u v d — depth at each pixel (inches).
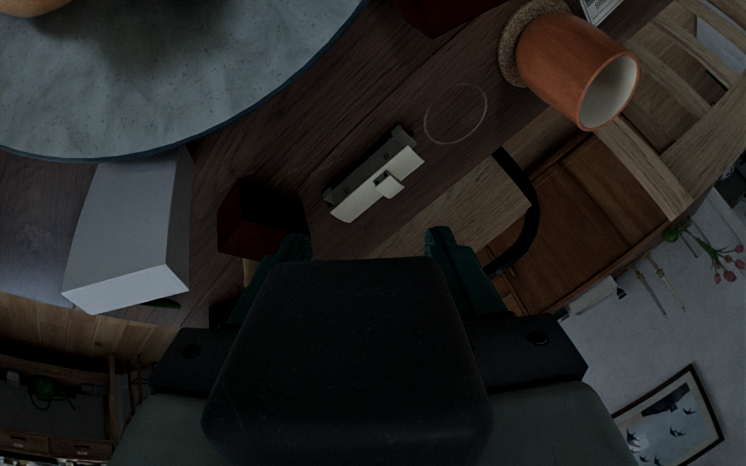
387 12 7.93
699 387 37.91
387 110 10.78
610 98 9.03
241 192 10.32
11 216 7.28
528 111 13.01
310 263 2.17
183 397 2.02
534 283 53.26
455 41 9.31
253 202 10.53
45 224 8.38
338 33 5.07
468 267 4.33
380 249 21.97
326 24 5.10
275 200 11.58
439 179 14.80
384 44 8.74
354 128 11.00
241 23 5.52
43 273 9.89
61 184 7.73
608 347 54.09
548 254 52.96
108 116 5.13
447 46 9.39
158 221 6.57
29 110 3.97
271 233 10.71
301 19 5.29
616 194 47.80
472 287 3.86
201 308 16.52
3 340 48.27
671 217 12.14
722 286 40.57
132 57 5.21
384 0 7.62
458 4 6.42
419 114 11.37
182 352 2.45
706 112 11.12
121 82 5.22
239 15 5.47
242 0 5.35
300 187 12.27
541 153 66.62
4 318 43.52
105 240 6.16
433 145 12.90
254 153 10.27
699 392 37.90
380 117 10.93
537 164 69.59
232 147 9.75
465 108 11.81
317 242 15.44
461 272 4.21
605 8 9.24
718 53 43.42
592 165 51.85
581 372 2.11
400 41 8.81
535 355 2.30
